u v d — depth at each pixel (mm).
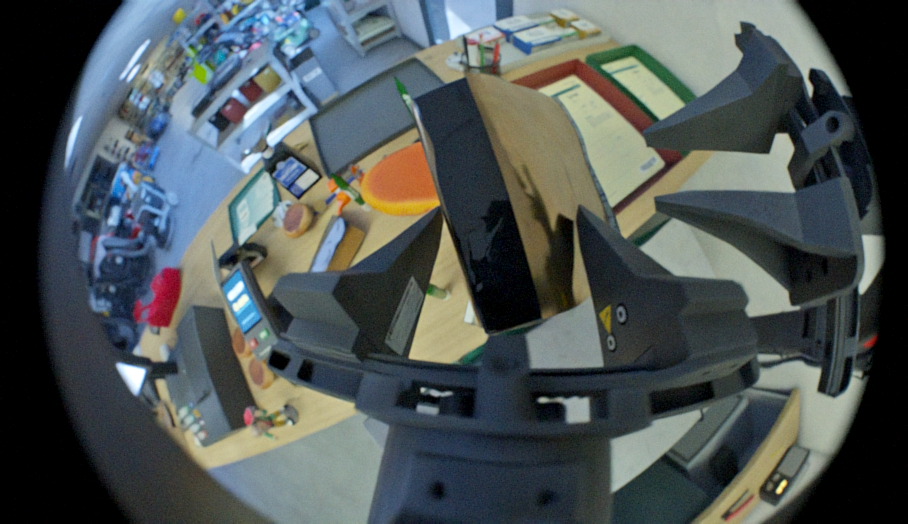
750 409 487
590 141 424
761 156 291
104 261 932
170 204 1842
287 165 391
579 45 481
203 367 319
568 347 435
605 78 431
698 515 250
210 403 301
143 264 1711
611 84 402
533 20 499
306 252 450
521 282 108
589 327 437
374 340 78
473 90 99
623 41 483
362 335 71
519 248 106
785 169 227
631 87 447
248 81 1223
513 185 102
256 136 313
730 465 381
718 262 614
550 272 105
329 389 68
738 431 465
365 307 73
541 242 104
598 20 491
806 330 85
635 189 398
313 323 73
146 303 1818
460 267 116
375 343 79
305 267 443
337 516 1090
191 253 517
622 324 74
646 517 412
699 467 476
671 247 444
